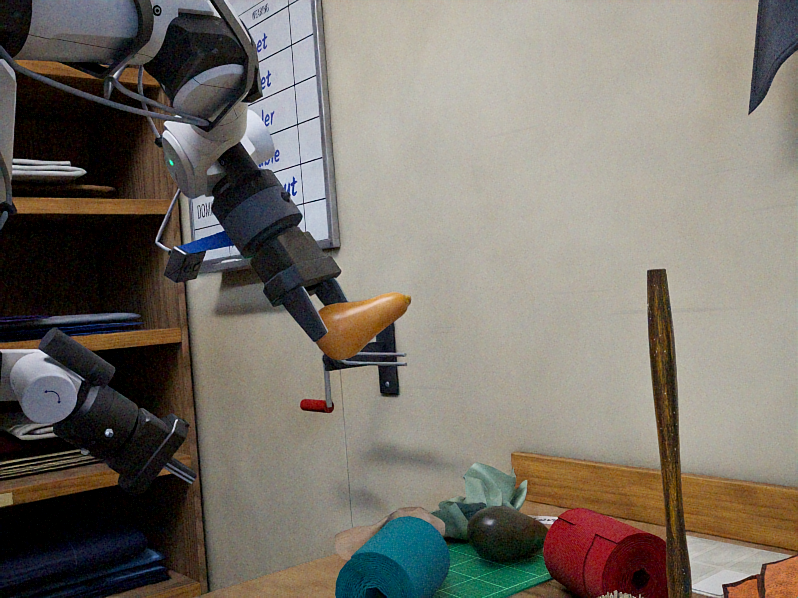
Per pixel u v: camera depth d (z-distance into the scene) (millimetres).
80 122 2508
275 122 1740
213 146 933
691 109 1030
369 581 802
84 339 1962
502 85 1267
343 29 1563
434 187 1398
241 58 745
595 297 1159
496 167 1287
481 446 1350
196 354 2120
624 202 1113
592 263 1159
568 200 1184
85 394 1097
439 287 1403
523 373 1270
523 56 1231
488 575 934
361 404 1593
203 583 2123
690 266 1044
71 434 1088
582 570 808
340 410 1647
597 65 1132
